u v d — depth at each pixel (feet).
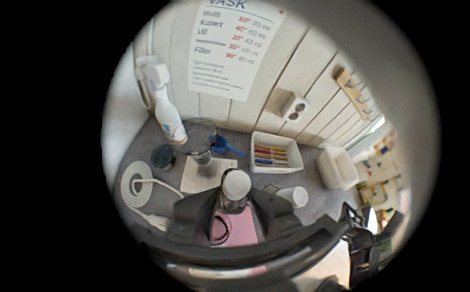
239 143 1.181
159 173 0.473
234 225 0.576
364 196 5.876
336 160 1.993
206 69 0.581
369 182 6.146
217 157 0.928
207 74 0.621
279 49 0.568
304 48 0.559
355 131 1.769
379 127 2.652
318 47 0.539
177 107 0.772
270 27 0.405
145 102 0.495
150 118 0.624
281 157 1.286
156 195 0.350
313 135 1.641
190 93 0.709
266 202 0.219
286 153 1.385
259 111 1.089
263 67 0.689
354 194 6.284
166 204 0.374
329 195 1.281
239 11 0.257
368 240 0.166
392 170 4.127
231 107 0.977
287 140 1.364
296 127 1.405
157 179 0.431
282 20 0.357
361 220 0.361
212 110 0.952
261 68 0.694
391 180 3.947
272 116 1.177
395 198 2.881
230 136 1.180
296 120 1.107
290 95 0.959
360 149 3.500
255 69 0.691
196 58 0.469
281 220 0.172
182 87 0.624
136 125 0.402
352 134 1.851
